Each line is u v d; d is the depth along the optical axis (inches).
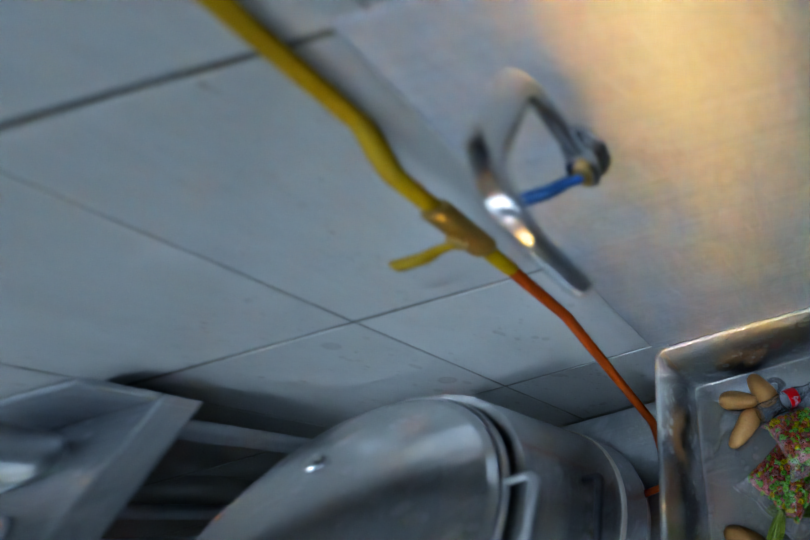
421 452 15.44
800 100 13.58
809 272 22.85
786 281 23.10
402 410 17.61
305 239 14.68
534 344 24.18
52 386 16.65
